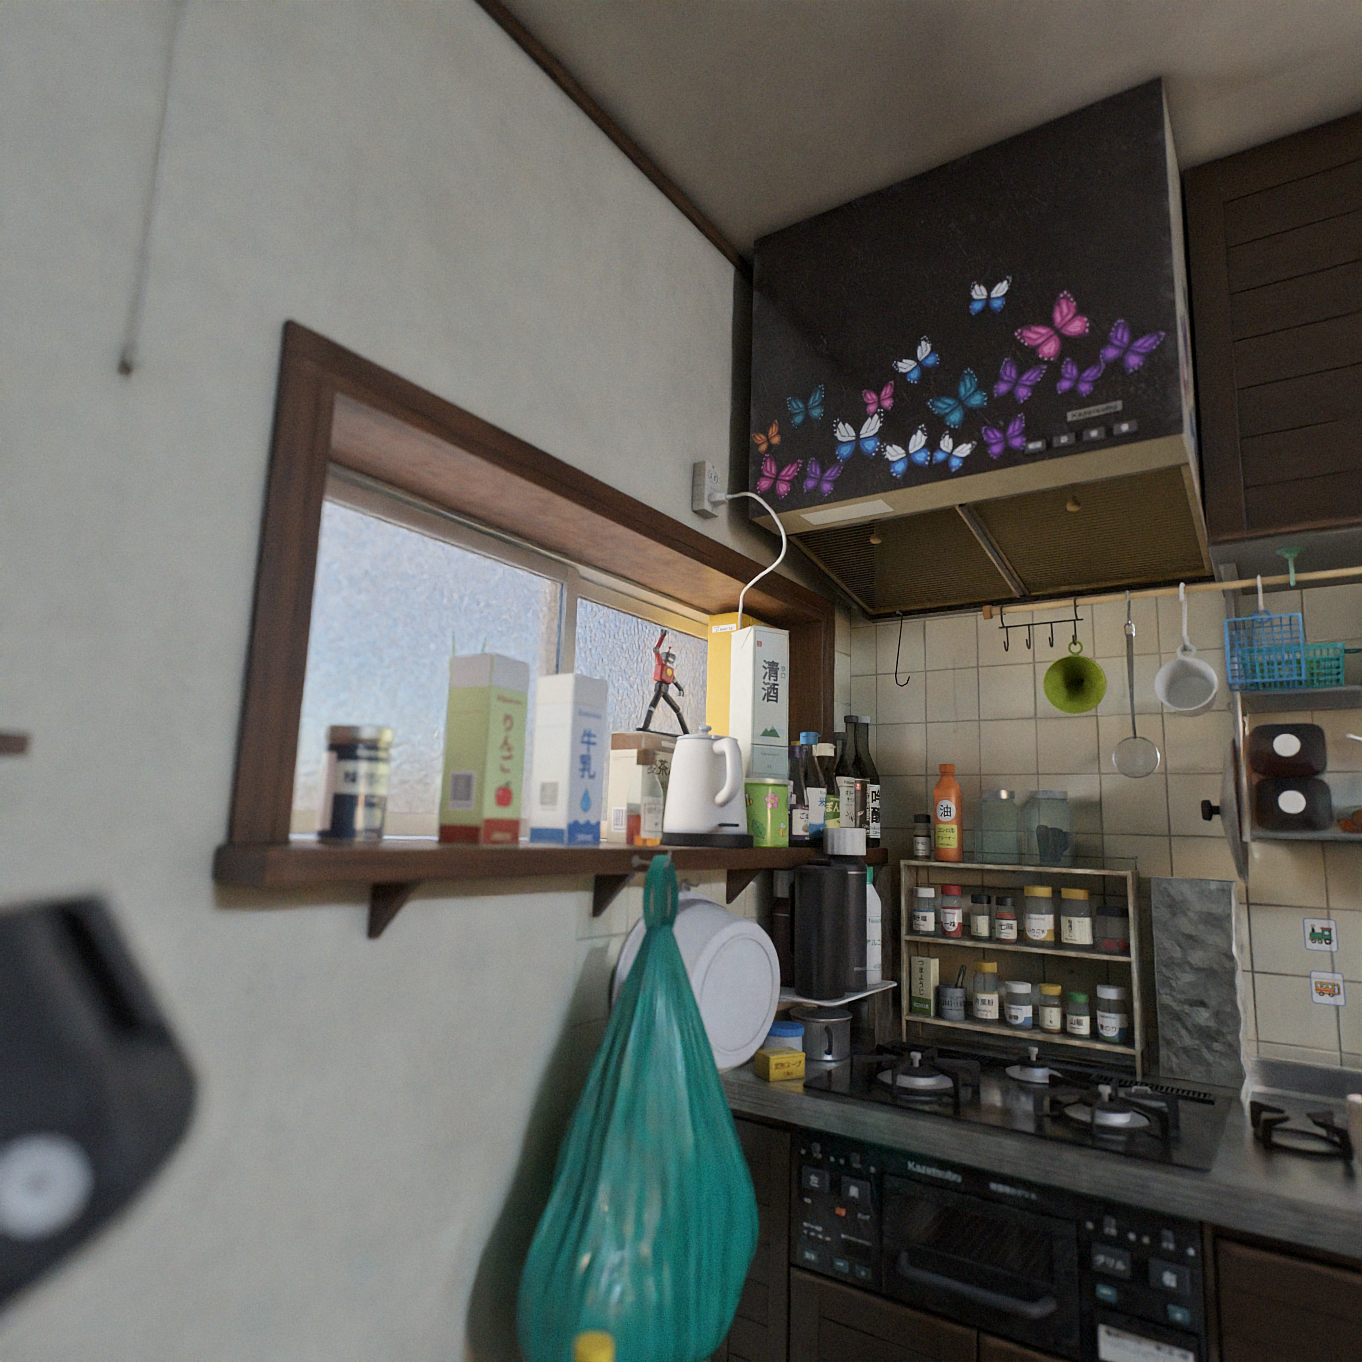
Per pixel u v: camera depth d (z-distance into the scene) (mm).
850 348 1584
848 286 1606
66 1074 288
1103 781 1793
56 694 761
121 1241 775
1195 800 1696
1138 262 1323
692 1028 1181
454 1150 1077
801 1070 1548
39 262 772
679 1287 1045
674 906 1226
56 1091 286
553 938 1242
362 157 1061
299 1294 905
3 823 724
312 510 959
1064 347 1367
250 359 927
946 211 1517
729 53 1334
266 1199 883
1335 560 1476
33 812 742
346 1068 965
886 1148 1361
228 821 873
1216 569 1545
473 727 1068
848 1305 1364
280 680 916
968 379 1448
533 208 1307
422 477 1238
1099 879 1770
